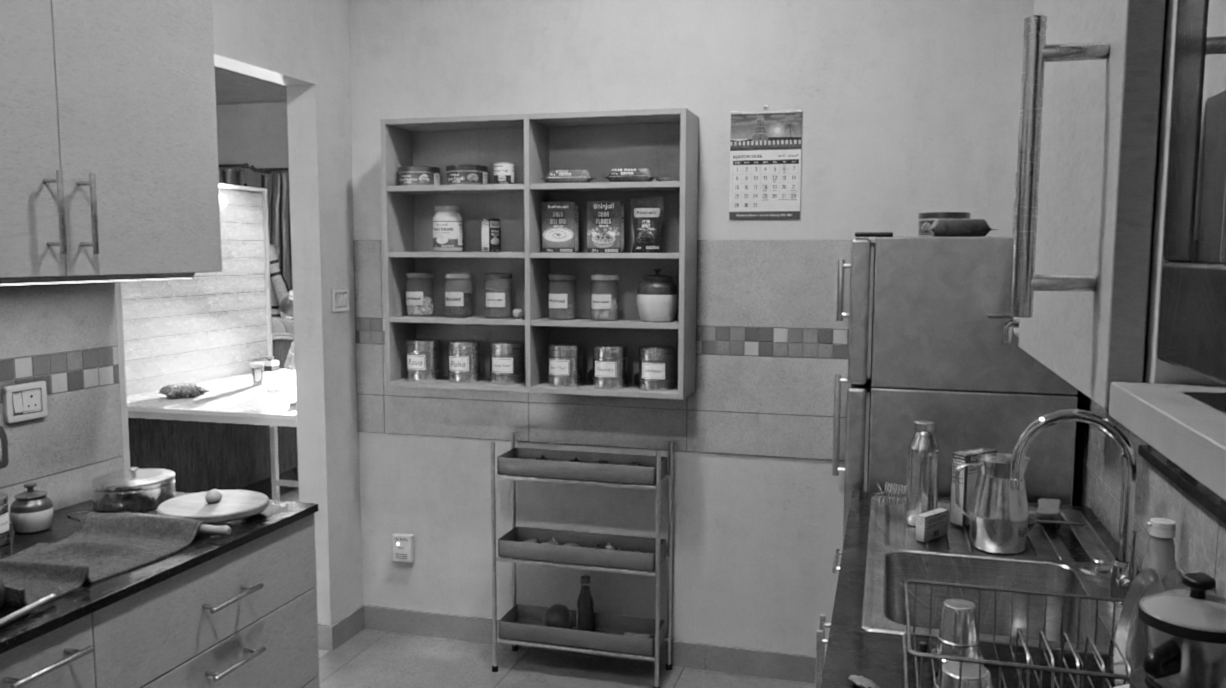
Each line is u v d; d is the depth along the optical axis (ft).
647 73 10.931
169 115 7.460
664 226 10.991
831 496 10.836
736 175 10.754
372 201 12.027
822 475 10.840
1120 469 7.071
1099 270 1.745
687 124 10.222
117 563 6.471
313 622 8.133
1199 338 1.320
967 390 8.406
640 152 10.982
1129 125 1.618
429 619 12.350
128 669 6.138
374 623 12.578
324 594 11.902
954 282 8.341
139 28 7.136
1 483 7.369
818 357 10.698
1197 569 5.285
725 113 10.737
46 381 7.735
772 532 11.060
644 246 10.650
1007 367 8.292
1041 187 2.454
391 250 11.325
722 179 10.818
